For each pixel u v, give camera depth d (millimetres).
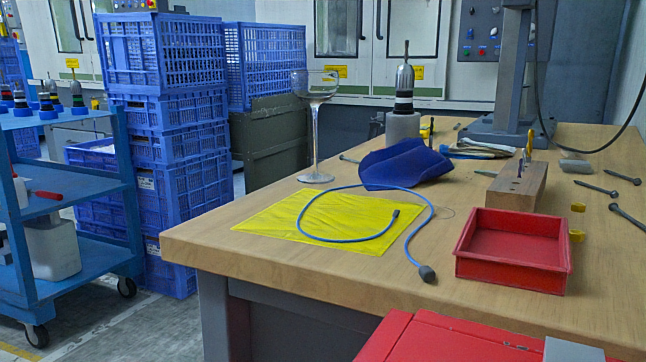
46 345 1855
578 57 3818
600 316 438
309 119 2759
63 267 1869
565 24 3800
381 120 2795
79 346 1844
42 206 1736
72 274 1915
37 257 1853
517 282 483
